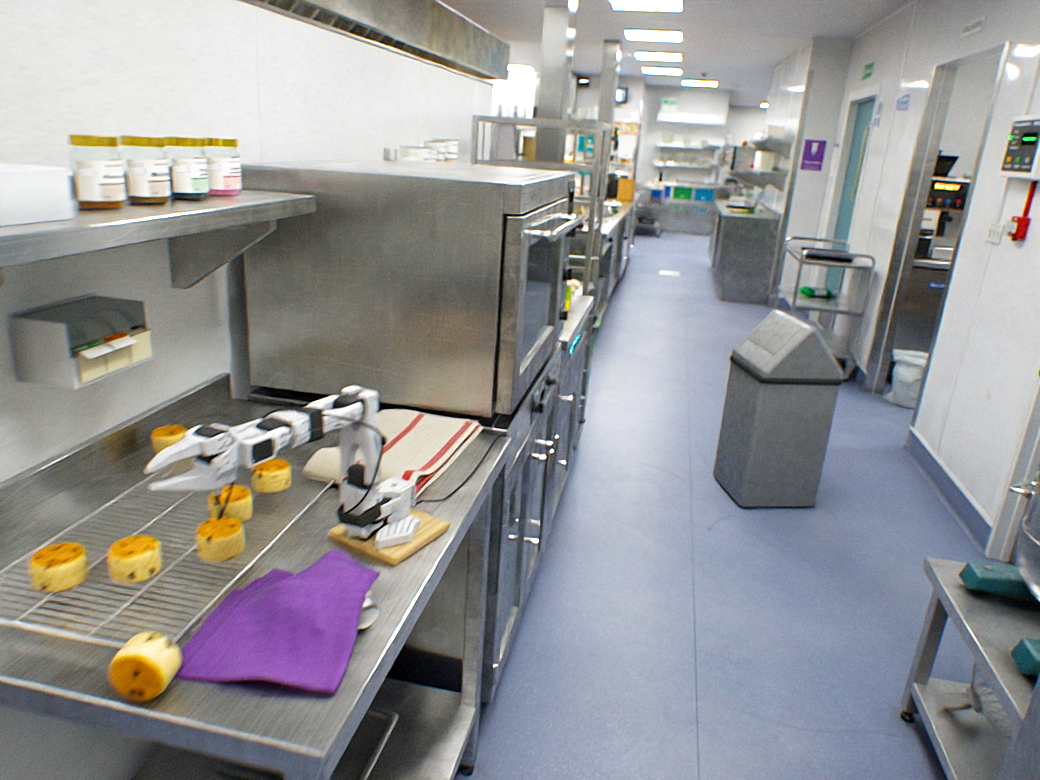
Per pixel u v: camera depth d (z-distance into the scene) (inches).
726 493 134.82
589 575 106.60
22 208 35.02
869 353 197.34
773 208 319.82
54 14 44.52
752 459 125.91
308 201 57.93
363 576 38.33
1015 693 58.81
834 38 266.49
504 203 57.89
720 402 183.49
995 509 117.08
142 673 31.11
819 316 278.74
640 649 91.53
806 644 94.33
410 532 44.49
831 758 76.58
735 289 307.09
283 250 63.23
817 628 97.68
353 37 83.90
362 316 63.48
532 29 296.91
